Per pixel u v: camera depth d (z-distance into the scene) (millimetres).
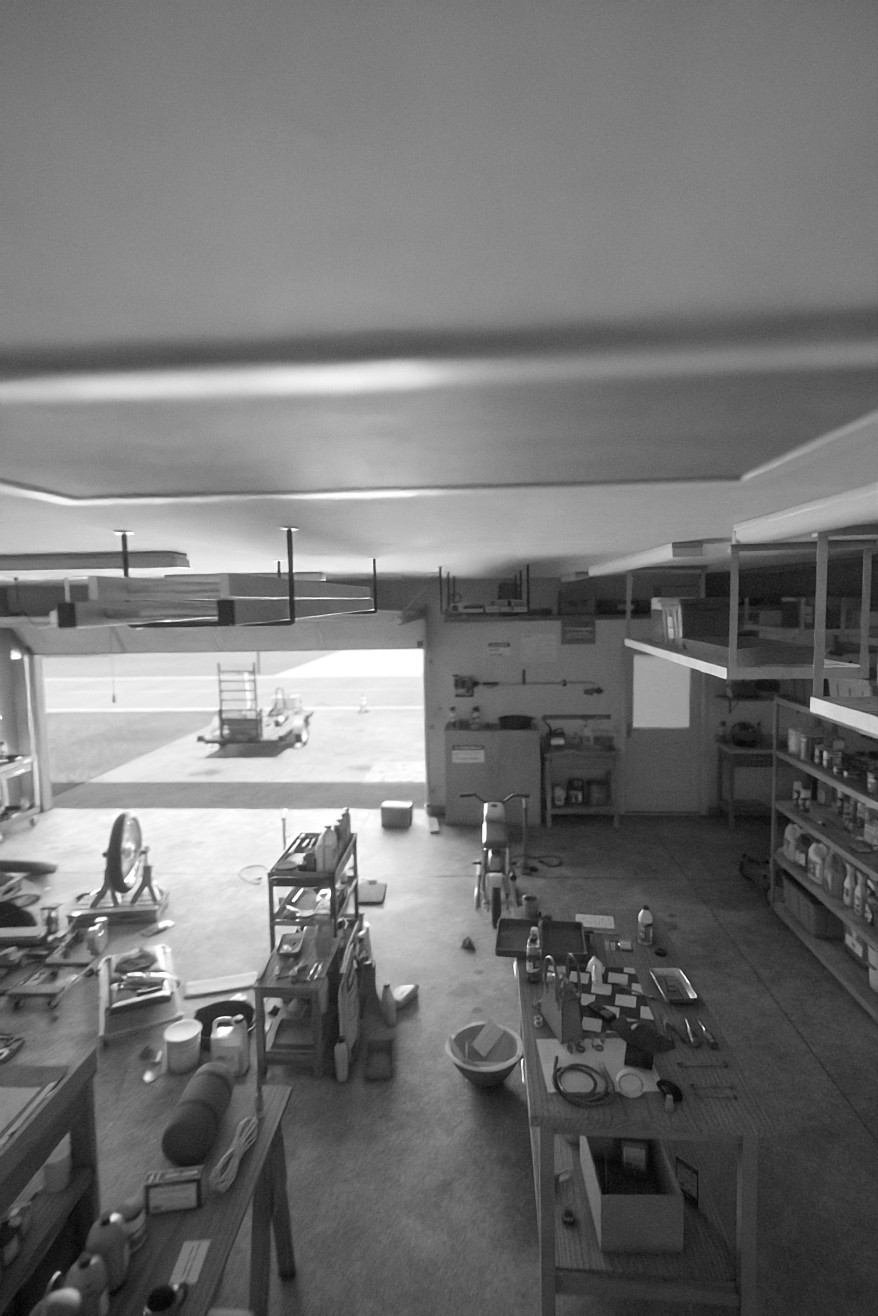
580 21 275
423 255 456
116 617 1869
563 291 513
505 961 5004
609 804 7975
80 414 791
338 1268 2749
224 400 745
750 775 8136
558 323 573
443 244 442
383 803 8110
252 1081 3813
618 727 8201
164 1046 4130
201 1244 2057
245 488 1320
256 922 5688
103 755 12041
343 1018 3908
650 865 6726
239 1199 2206
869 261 479
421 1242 2850
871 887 4393
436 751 8390
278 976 3865
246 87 306
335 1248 2832
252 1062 3969
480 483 1312
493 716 8300
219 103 315
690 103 321
